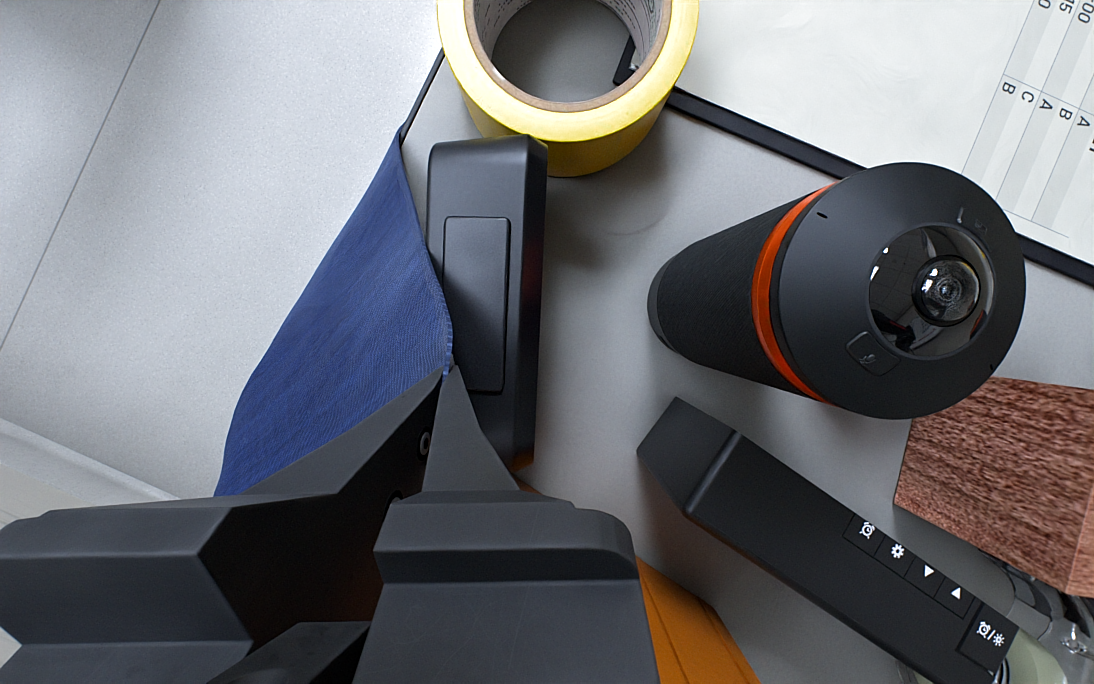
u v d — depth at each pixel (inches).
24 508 36.34
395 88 42.53
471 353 6.16
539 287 6.28
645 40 8.03
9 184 41.54
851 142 9.02
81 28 40.96
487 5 7.65
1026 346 9.67
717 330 5.73
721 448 6.56
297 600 2.48
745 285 4.85
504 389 6.23
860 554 6.63
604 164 8.58
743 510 6.45
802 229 4.14
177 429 43.66
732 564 9.69
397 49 42.31
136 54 41.31
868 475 9.69
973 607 6.80
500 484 2.87
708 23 8.76
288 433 7.47
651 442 8.80
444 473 2.99
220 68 41.72
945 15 8.94
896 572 6.68
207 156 42.17
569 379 9.27
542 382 9.24
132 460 43.66
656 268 9.20
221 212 42.55
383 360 6.27
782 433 9.55
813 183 9.23
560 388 9.27
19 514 35.67
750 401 9.47
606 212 9.08
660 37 6.88
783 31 8.83
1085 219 9.36
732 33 8.80
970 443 8.32
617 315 9.22
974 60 9.03
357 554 3.09
